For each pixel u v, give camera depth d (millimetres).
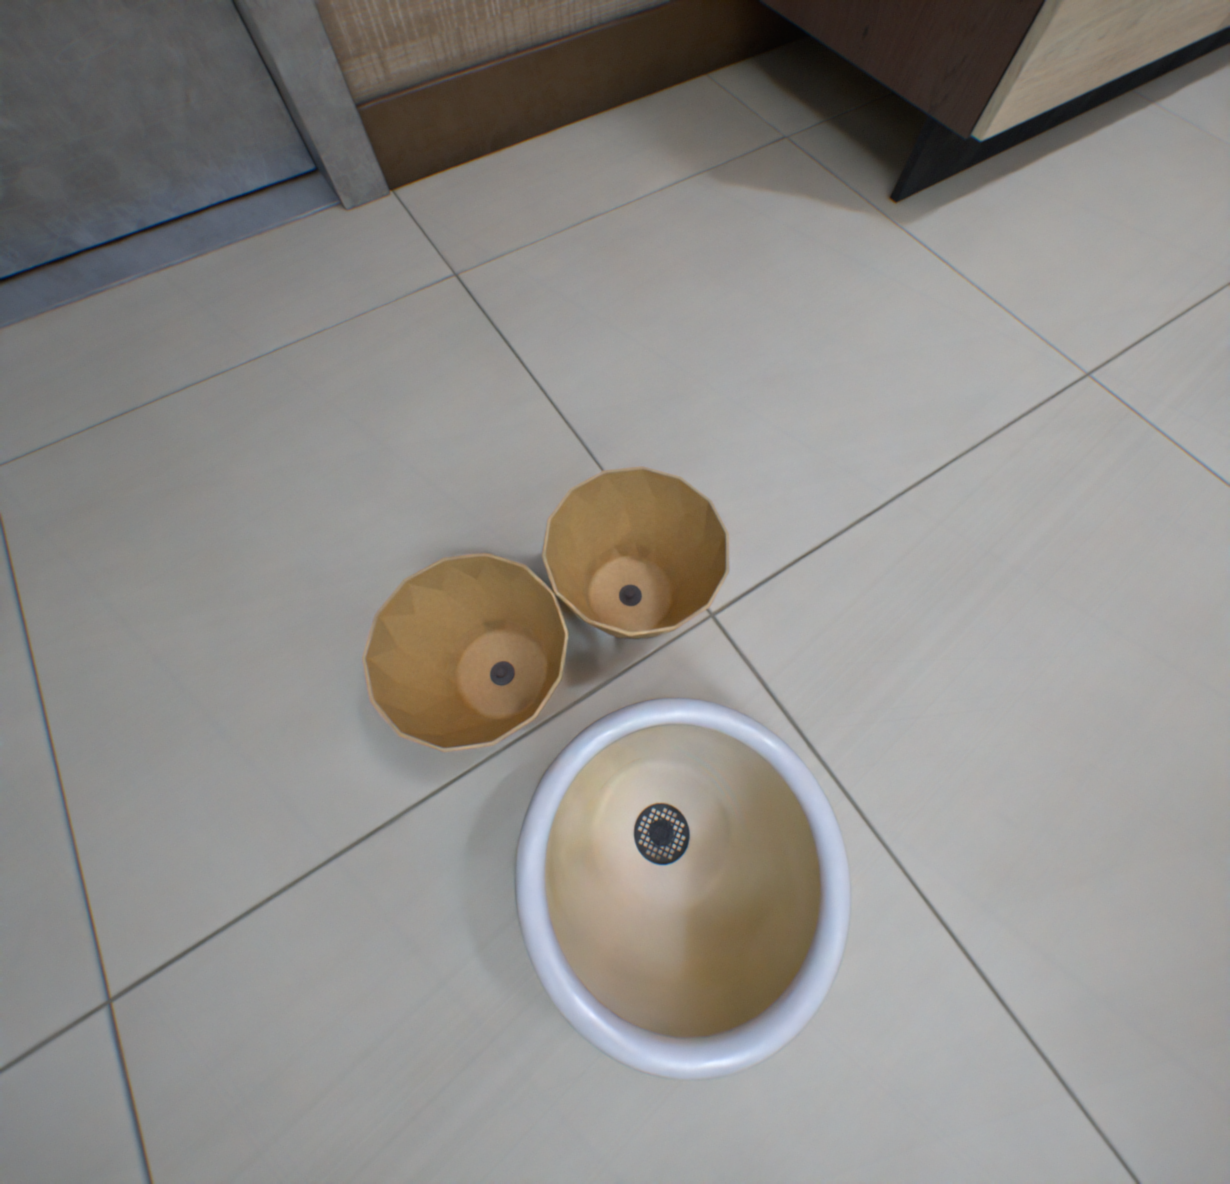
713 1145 354
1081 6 518
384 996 384
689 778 425
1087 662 482
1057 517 540
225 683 471
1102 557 523
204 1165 349
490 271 675
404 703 373
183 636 488
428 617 414
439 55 652
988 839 426
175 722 458
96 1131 355
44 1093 363
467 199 729
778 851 363
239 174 698
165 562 516
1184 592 509
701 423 584
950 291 664
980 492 551
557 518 401
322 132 635
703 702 306
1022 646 487
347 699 466
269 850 420
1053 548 526
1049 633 492
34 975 388
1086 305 656
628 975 325
